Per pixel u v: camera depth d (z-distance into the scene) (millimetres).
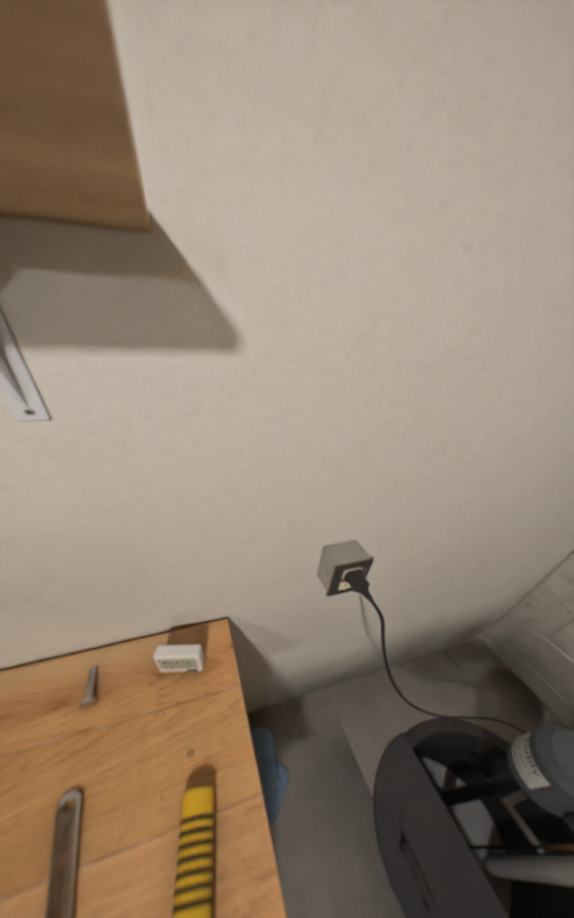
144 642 500
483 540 674
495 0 185
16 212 174
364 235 243
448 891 684
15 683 438
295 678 910
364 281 265
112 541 369
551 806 654
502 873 893
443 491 506
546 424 471
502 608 1084
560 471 577
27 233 191
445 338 324
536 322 345
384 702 1040
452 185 239
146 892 281
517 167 244
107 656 477
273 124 191
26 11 60
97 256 206
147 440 300
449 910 662
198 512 379
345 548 501
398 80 195
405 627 904
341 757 900
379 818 783
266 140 195
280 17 167
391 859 723
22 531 325
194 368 270
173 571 437
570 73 217
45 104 86
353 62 185
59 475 297
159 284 226
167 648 434
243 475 363
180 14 158
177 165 191
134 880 286
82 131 98
